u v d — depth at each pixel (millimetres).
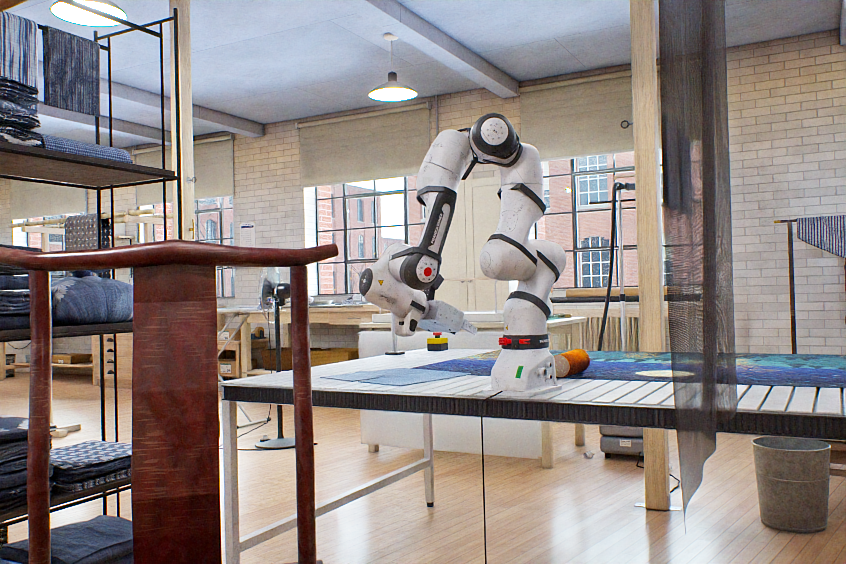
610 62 6300
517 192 1897
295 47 5705
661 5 617
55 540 2332
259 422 5626
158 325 1288
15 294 2007
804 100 5721
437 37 5356
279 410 4802
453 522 3095
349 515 3232
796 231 5745
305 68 6240
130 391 7798
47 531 1204
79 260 1251
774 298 5817
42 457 1202
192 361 1284
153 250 1290
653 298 3198
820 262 5668
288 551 2798
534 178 1900
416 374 2285
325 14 5048
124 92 6566
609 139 6410
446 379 2175
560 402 1697
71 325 2214
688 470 680
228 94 6978
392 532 2987
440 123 7199
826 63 5651
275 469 4124
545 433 3988
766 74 5846
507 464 4096
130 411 6404
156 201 8991
